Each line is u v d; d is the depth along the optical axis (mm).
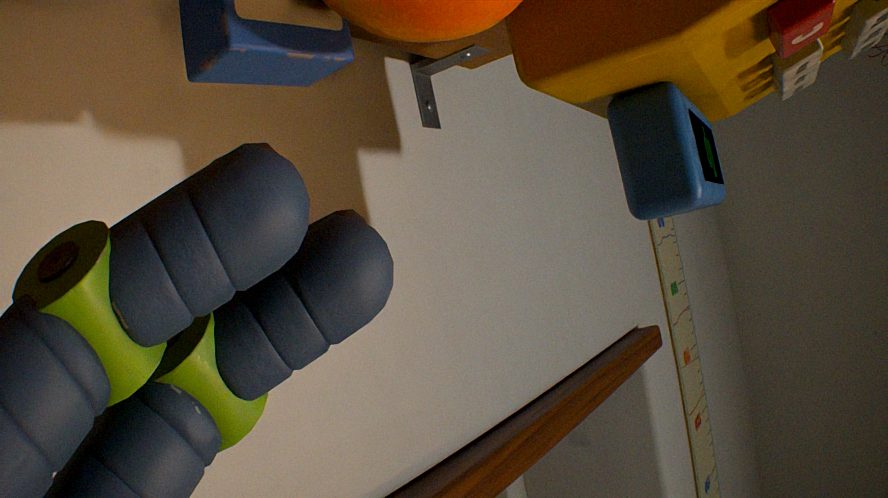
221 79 199
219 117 336
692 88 275
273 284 86
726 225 1612
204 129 325
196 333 83
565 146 761
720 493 1117
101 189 267
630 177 253
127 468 74
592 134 858
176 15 320
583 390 602
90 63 270
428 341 457
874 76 1400
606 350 766
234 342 84
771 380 1572
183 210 71
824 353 1503
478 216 552
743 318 1602
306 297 86
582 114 840
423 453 426
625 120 252
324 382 364
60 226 246
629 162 252
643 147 249
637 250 927
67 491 70
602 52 209
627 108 251
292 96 388
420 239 474
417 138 497
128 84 288
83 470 72
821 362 1507
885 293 1420
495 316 543
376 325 414
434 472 437
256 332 85
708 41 211
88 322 66
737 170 1590
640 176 251
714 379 1236
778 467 1567
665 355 954
